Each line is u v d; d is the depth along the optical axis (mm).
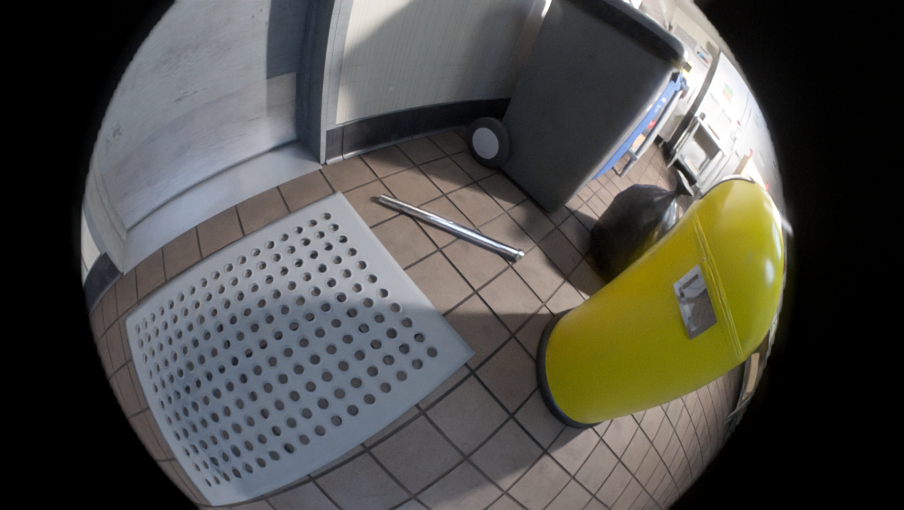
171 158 540
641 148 1306
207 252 604
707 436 524
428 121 1088
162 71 302
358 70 703
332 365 553
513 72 1159
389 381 567
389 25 624
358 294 667
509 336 716
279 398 470
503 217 965
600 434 577
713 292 240
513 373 656
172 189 612
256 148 809
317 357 563
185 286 517
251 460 351
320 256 696
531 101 839
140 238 512
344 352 578
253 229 691
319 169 886
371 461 455
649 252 454
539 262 892
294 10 500
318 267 689
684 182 629
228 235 655
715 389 738
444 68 906
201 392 394
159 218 581
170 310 462
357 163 938
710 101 1623
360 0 497
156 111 380
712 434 521
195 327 476
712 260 250
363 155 969
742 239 188
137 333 364
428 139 1121
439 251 821
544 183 972
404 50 738
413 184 944
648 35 386
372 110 873
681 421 611
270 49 562
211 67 453
